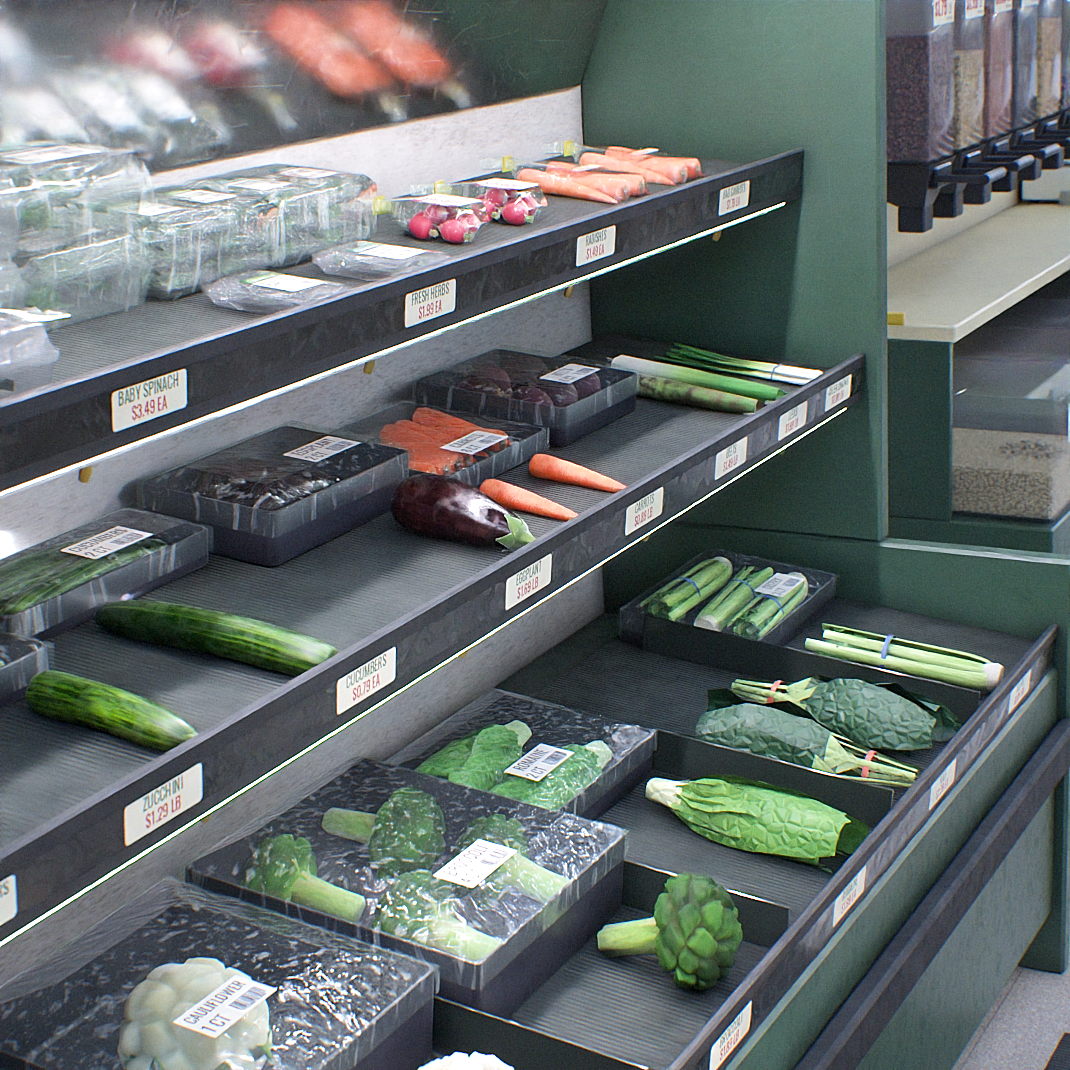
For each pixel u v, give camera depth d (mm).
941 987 2934
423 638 2226
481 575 2323
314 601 2322
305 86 2728
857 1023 2505
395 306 2301
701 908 2280
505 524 2476
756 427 2995
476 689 3368
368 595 2346
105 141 2410
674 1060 2126
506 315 3343
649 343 3519
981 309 4434
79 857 1760
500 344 3334
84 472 1927
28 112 2263
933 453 4366
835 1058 2440
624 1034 2228
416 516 2511
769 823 2603
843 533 3482
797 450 3480
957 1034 3031
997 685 3115
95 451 1887
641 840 2652
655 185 3144
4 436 1774
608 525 2598
